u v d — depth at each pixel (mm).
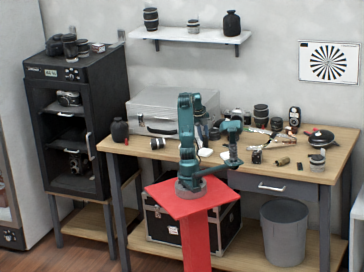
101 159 3496
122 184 3733
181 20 3425
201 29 3368
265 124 3323
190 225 3006
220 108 3541
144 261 3728
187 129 2867
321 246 3006
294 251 3249
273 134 3072
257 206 3701
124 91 3634
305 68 3233
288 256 3257
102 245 3907
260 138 3228
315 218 3570
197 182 2854
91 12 3645
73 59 3350
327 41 3132
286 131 3243
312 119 3336
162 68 3596
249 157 3051
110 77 3484
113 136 3291
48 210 4021
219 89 3496
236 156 2521
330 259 3324
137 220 4129
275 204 3378
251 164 2986
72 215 4246
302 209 3325
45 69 3365
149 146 3240
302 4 3116
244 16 3265
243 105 3473
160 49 3552
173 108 3210
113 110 3550
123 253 3574
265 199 3658
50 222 4054
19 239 3831
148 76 3657
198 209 2858
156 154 3160
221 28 3345
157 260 3727
